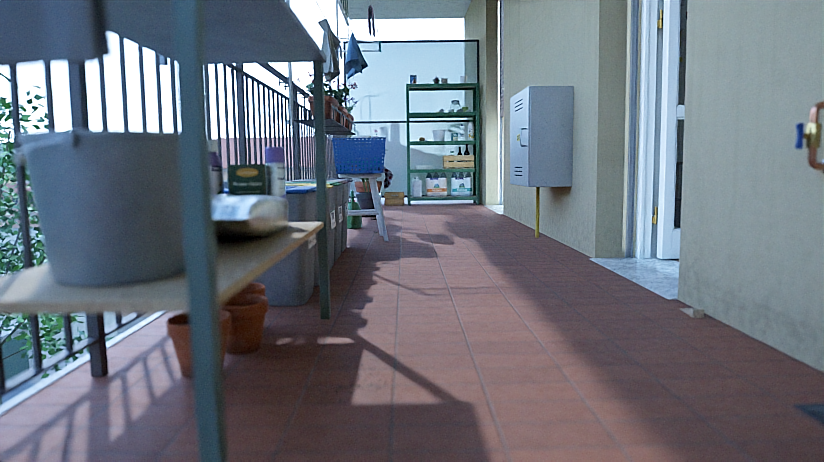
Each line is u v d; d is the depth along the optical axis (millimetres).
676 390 1207
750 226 1573
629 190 2872
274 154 1666
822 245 1291
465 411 1126
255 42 1470
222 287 820
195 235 710
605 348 1496
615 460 926
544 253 3117
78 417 1109
